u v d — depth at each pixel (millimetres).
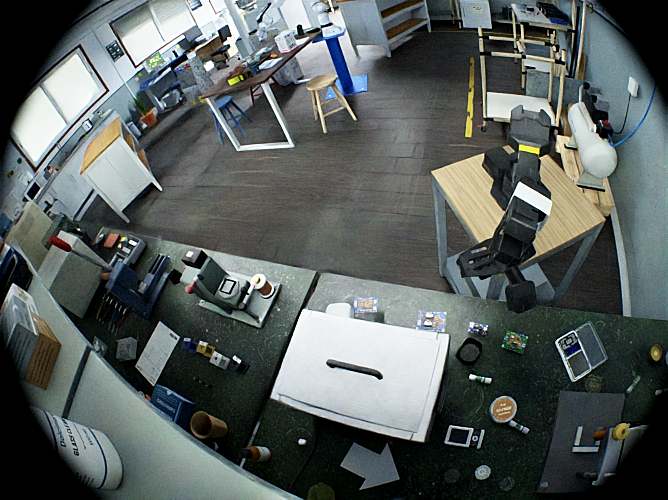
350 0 3062
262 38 2722
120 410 252
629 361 500
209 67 6144
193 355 886
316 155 2621
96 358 306
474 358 669
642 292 998
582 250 926
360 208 2122
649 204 981
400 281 1726
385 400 487
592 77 1607
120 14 3629
